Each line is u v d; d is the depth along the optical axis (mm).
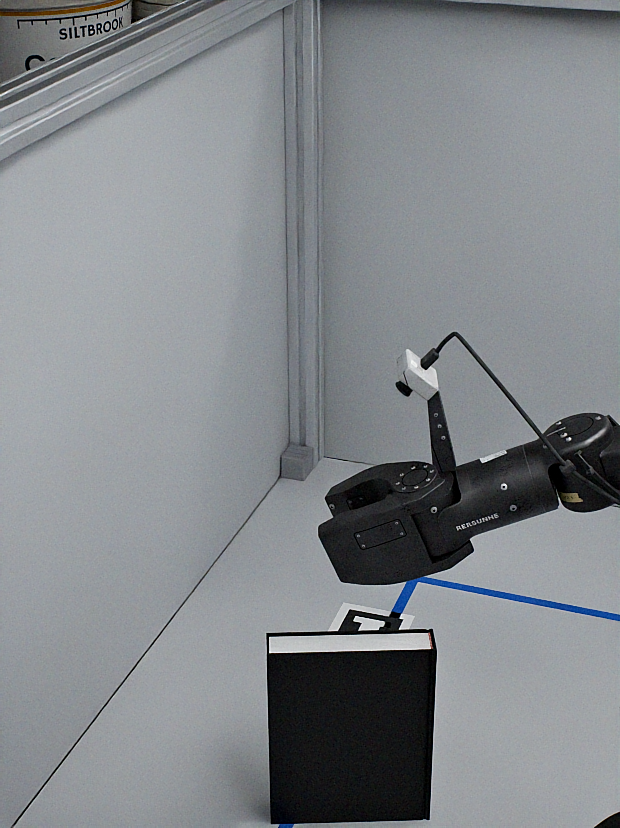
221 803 1449
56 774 1489
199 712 1577
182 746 1527
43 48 1953
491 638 1695
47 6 1914
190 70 1546
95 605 1527
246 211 1764
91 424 1452
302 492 2005
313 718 1361
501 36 1736
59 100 1230
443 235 1877
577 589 1785
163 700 1596
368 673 1338
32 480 1352
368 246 1922
